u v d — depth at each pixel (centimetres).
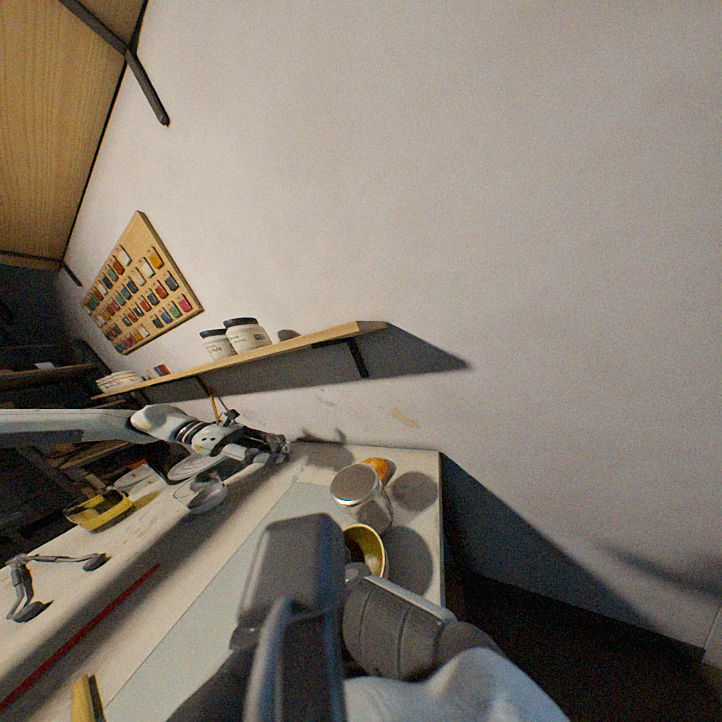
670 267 22.3
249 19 26.7
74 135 43.2
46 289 100.1
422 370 39.6
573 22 18.3
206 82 32.0
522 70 20.4
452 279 30.8
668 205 20.6
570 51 18.9
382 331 39.2
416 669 5.5
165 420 35.8
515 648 52.2
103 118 41.6
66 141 43.9
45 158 46.0
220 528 38.0
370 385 46.4
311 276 39.9
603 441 32.6
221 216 41.9
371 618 7.0
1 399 181.4
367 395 48.1
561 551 46.2
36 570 38.1
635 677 44.8
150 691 19.6
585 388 30.4
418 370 39.9
